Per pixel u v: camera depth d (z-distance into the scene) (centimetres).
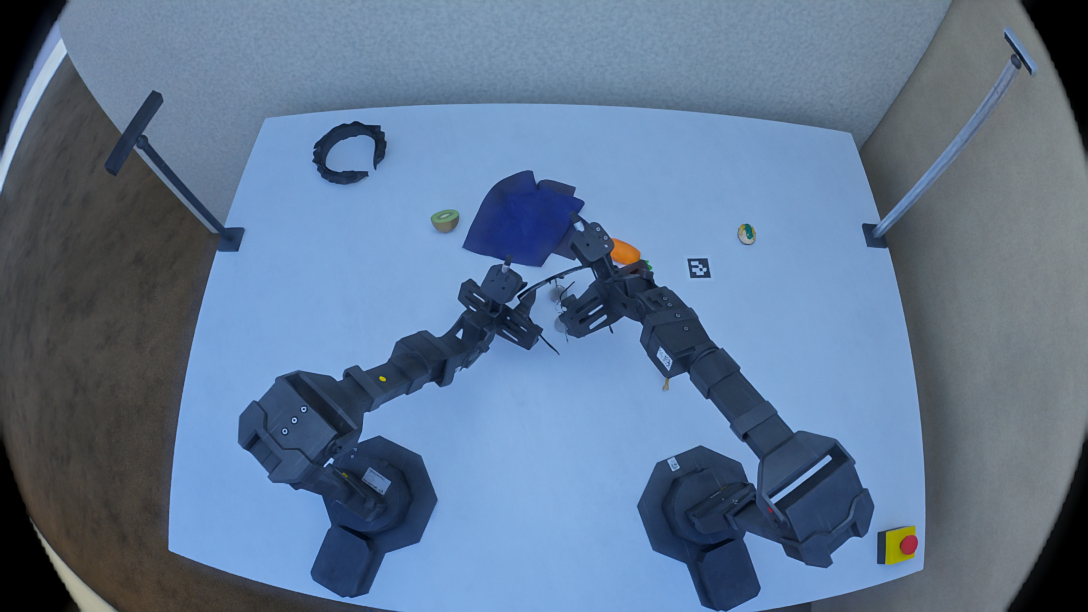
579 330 70.2
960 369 85.2
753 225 103.8
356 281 99.0
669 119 115.4
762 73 109.9
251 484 82.4
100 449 152.5
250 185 109.5
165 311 178.5
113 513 141.8
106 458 151.3
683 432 87.0
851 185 108.8
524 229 101.6
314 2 93.6
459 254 101.2
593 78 117.4
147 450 154.6
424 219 104.5
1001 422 68.4
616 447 86.2
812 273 99.3
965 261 85.0
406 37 105.7
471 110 116.6
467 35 105.7
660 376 91.2
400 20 100.9
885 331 93.8
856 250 101.6
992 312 75.2
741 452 85.3
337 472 66.7
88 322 176.1
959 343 86.4
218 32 96.7
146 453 154.0
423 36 105.7
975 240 81.1
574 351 93.2
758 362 91.9
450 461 85.3
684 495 75.0
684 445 86.1
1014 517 55.7
